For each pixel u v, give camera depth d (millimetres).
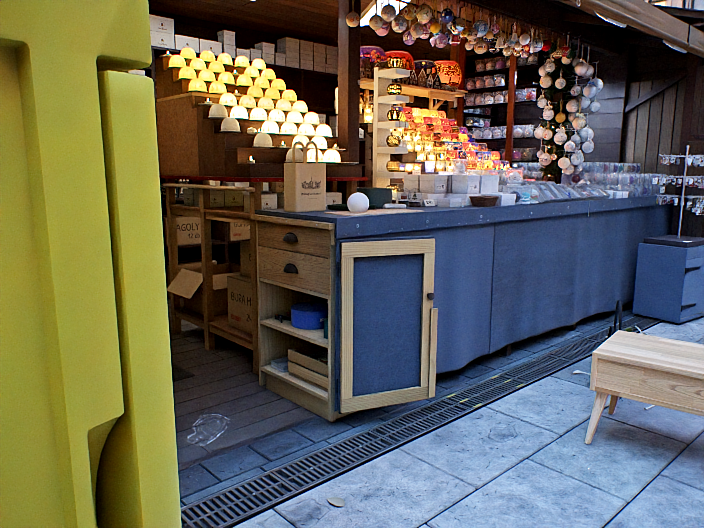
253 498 1887
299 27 5089
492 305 3110
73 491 420
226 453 2183
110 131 419
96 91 405
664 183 4162
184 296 3444
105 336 429
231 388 2825
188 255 5042
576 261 3715
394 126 3334
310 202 2594
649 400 2113
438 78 4721
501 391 2828
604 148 5309
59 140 385
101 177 414
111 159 423
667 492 1939
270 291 2775
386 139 3418
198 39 4607
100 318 424
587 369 3135
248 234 5155
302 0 4271
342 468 2079
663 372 2080
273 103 3554
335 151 3208
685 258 3954
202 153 3165
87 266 411
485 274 3041
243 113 3161
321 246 2334
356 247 2258
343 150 3409
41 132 375
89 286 414
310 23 4946
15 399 392
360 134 5941
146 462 473
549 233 3446
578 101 4421
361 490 1937
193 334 3736
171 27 4446
